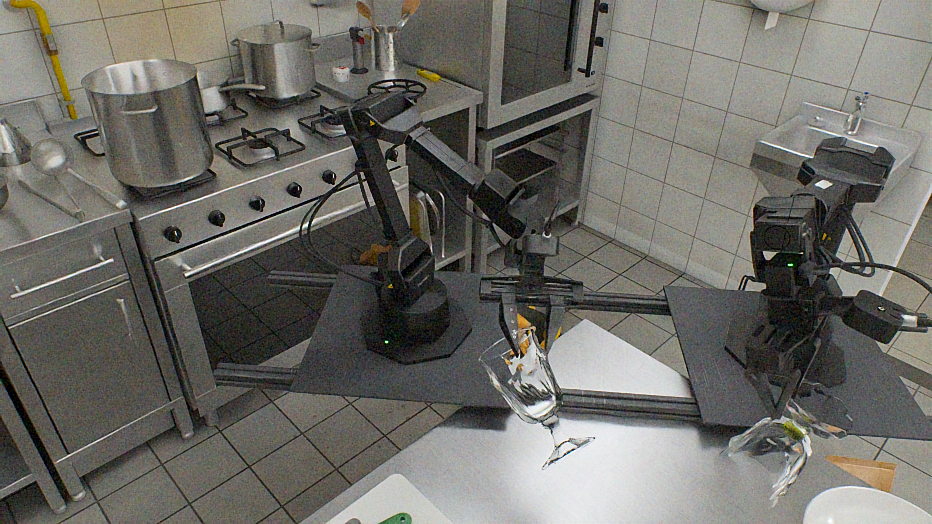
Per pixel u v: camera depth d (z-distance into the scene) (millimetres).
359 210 2185
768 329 711
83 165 1869
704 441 1076
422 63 2655
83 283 1700
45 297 1646
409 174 2955
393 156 2176
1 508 1947
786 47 2349
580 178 3209
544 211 3163
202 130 1762
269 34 2258
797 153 2109
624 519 952
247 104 2348
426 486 992
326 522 938
